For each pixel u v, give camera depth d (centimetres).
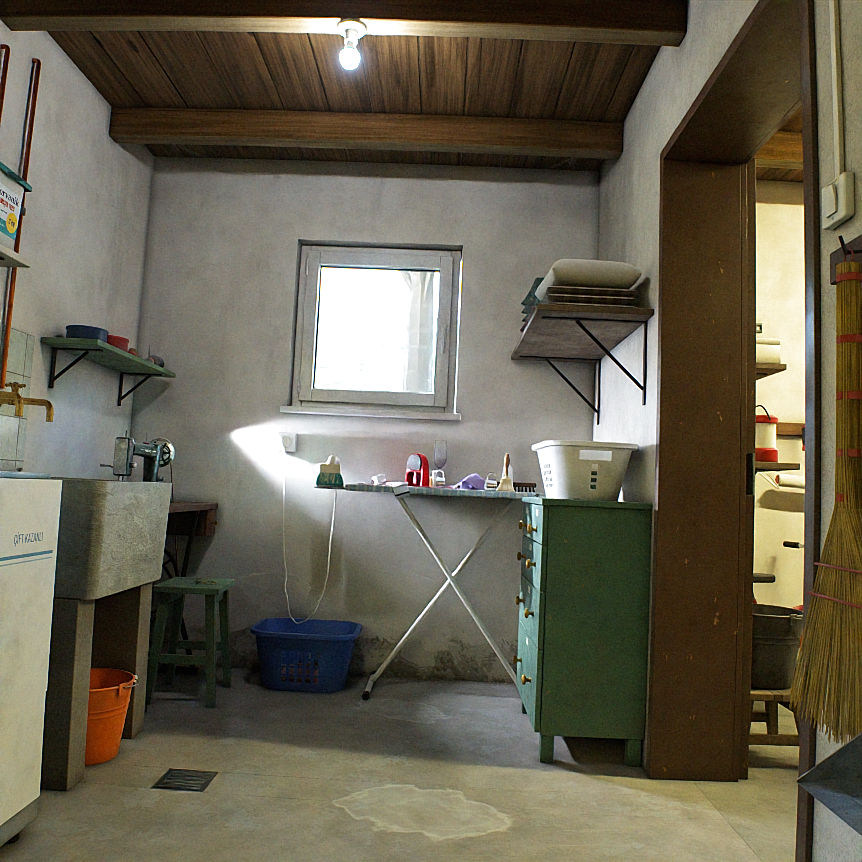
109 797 192.4
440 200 354.3
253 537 342.5
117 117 309.8
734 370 234.4
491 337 348.1
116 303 326.6
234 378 348.9
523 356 333.8
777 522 338.3
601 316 254.0
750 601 230.5
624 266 255.2
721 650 227.1
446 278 356.4
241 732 250.4
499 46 257.1
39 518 167.5
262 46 263.0
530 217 352.7
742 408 233.3
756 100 201.2
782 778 227.6
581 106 294.7
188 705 277.0
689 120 214.6
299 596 339.8
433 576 339.4
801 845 129.3
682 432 233.0
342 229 354.0
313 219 354.7
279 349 349.7
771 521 338.3
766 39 173.6
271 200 355.9
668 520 230.8
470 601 338.1
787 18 165.2
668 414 233.6
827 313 133.3
